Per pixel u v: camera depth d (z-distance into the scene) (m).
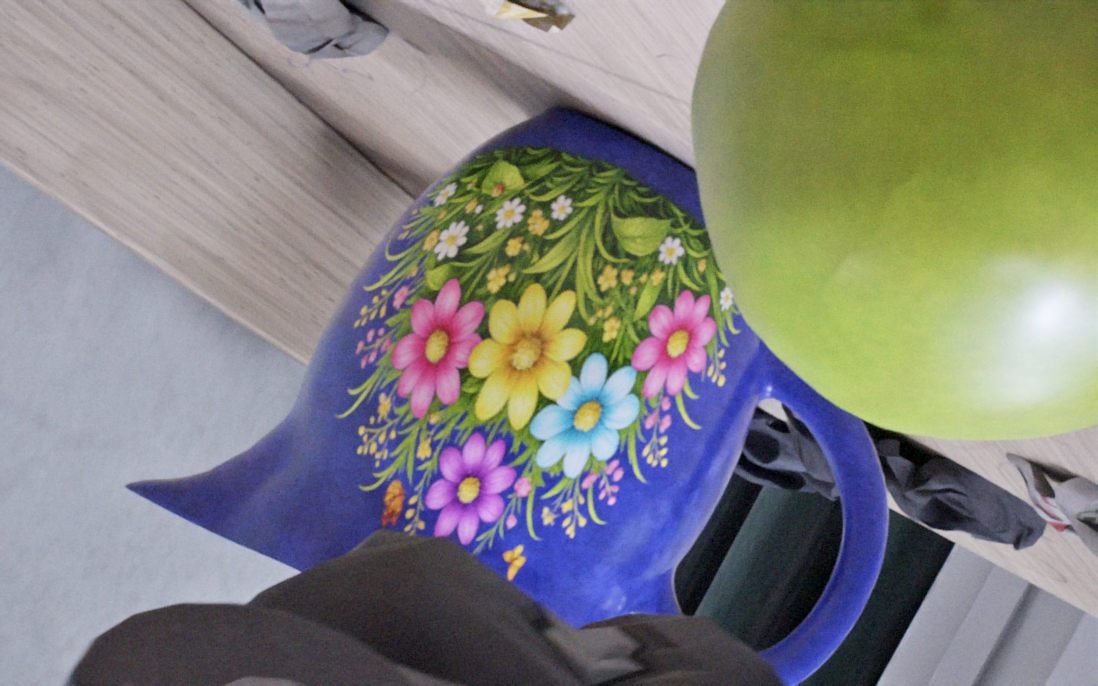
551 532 0.717
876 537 0.749
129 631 0.118
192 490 0.751
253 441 1.155
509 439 0.711
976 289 0.337
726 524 2.752
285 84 1.023
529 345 0.713
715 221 0.356
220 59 0.992
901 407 0.355
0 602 1.060
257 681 0.118
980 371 0.346
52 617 1.092
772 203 0.345
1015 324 0.340
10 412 1.015
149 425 1.089
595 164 0.731
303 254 1.088
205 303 1.085
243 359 1.123
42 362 1.017
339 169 1.083
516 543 0.717
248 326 1.082
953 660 2.291
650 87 0.670
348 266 1.118
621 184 0.728
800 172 0.342
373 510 0.718
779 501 2.630
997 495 1.003
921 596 2.740
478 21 0.709
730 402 0.736
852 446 0.751
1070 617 2.285
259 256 1.064
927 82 0.334
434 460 0.714
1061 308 0.338
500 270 0.719
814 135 0.341
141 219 0.994
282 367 1.149
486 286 0.718
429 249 0.730
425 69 0.824
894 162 0.336
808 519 2.659
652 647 0.132
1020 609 2.298
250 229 1.052
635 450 0.719
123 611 1.130
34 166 0.934
